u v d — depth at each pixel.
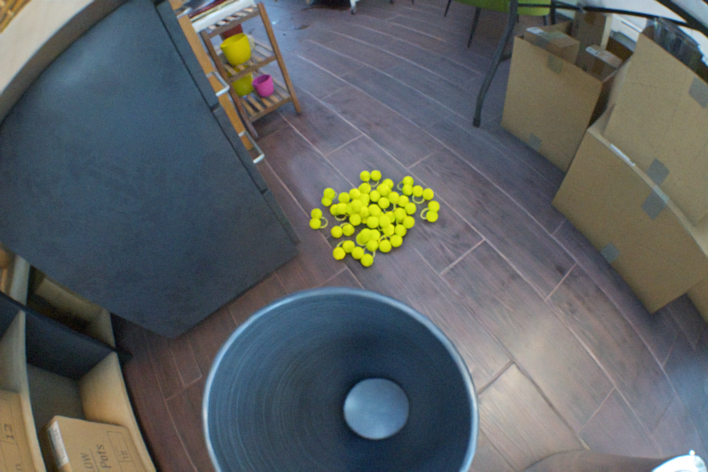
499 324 0.641
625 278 0.598
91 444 0.373
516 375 0.572
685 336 0.452
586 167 0.580
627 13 0.386
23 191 0.247
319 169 0.980
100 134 0.304
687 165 0.311
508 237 0.746
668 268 0.434
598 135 0.508
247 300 0.785
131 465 0.441
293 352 0.357
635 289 0.570
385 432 0.556
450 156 0.919
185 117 0.381
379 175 0.896
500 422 0.526
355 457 0.417
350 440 0.509
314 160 1.006
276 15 2.138
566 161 0.783
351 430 0.567
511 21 0.666
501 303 0.665
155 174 0.410
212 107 0.415
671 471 0.123
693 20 0.129
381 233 0.819
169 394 0.670
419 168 0.913
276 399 0.354
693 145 0.275
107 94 0.275
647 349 0.491
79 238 0.372
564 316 0.610
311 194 0.931
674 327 0.482
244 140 1.063
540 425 0.496
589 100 0.576
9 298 0.338
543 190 0.798
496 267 0.712
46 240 0.321
